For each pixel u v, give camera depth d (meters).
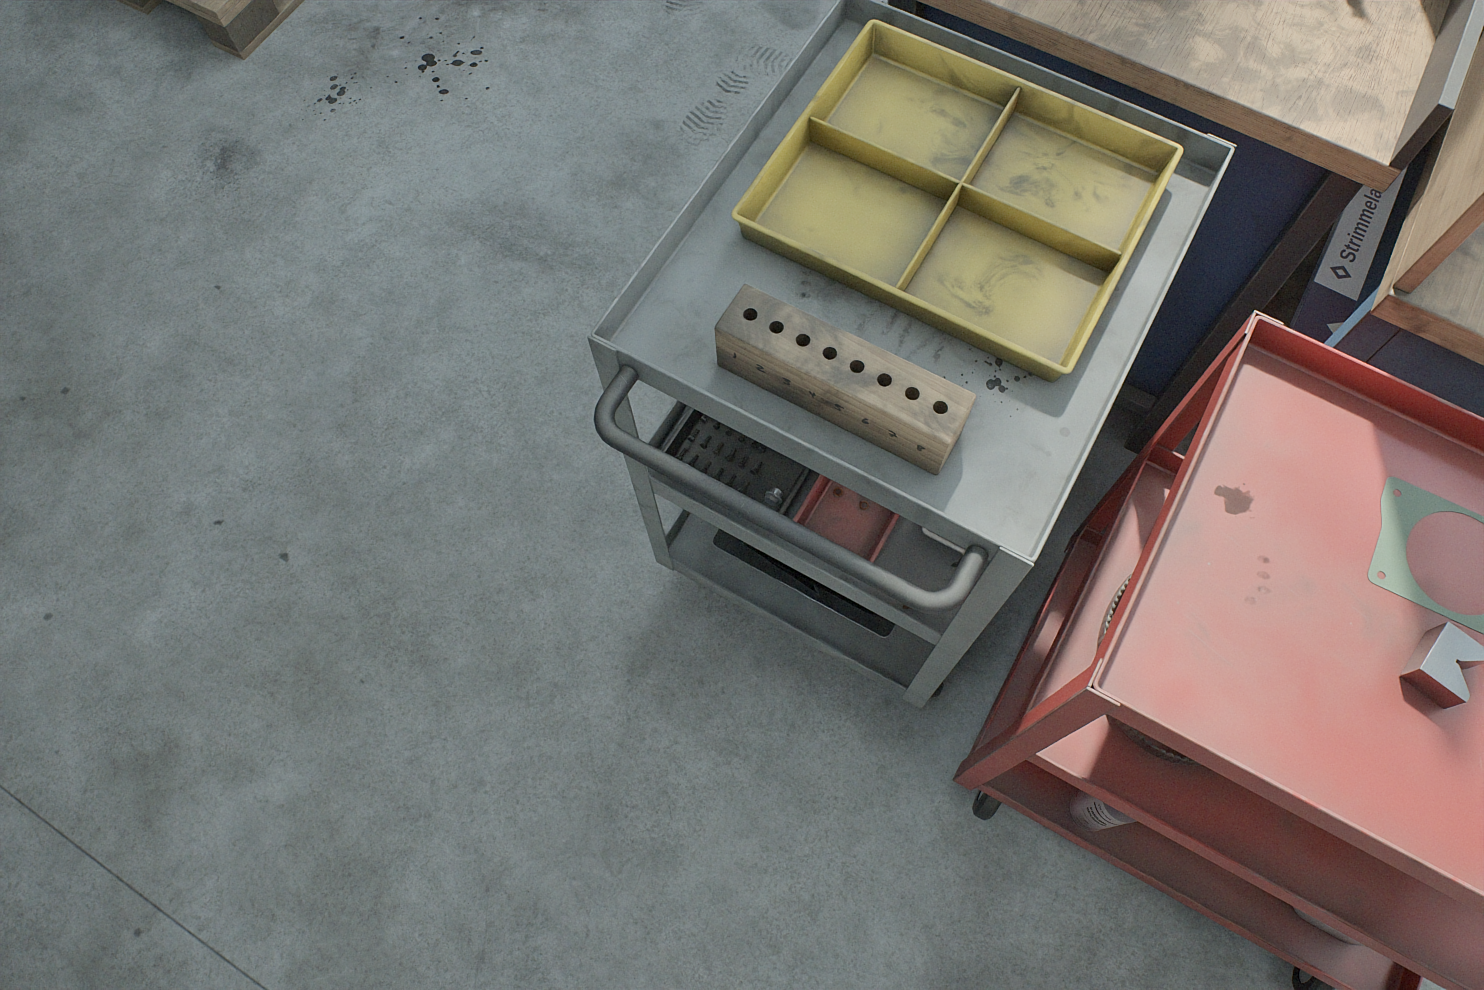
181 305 2.088
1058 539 1.858
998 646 1.783
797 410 1.056
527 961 1.599
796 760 1.714
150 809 1.697
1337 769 0.928
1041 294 1.102
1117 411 1.956
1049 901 1.620
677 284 1.118
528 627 1.811
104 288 2.109
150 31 2.396
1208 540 1.017
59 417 1.992
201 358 2.038
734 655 1.785
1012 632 1.793
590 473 1.924
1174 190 1.158
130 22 2.410
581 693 1.764
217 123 2.277
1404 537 1.013
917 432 0.966
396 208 2.173
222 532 1.891
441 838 1.674
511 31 2.367
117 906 1.638
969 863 1.645
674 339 1.091
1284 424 1.065
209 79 2.330
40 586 1.855
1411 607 0.986
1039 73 1.181
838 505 1.378
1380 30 1.207
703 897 1.633
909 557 1.351
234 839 1.677
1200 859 1.497
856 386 0.978
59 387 2.018
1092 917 1.610
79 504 1.918
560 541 1.873
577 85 2.297
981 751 1.408
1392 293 1.026
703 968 1.592
